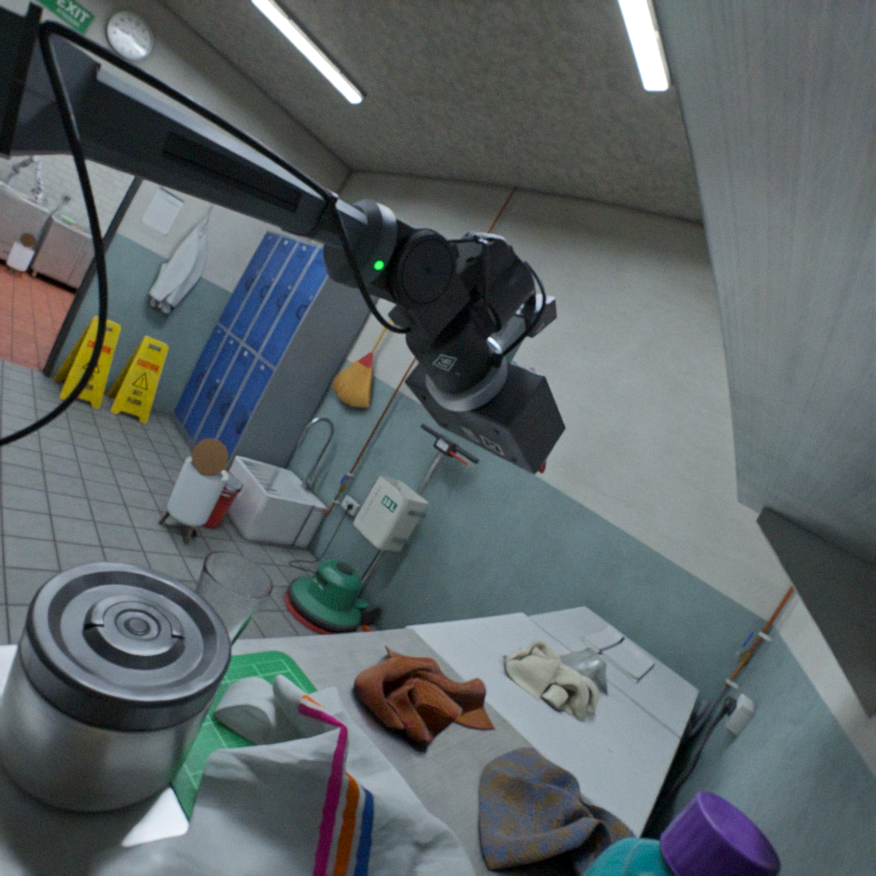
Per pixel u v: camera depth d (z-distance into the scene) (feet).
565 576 6.865
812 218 0.345
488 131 7.788
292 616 7.445
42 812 0.938
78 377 9.842
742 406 0.888
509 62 5.818
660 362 6.811
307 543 10.125
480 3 5.039
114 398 11.569
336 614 7.614
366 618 8.290
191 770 1.265
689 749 4.967
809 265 0.400
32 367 10.178
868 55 0.210
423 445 9.044
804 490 1.179
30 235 16.847
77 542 5.939
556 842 1.573
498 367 1.247
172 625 1.234
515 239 9.012
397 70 7.270
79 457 7.960
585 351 7.592
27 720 0.915
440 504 8.490
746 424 0.977
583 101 5.819
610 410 7.109
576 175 7.672
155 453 10.098
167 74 9.069
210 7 7.798
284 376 10.176
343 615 7.707
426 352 1.164
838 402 0.612
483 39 5.624
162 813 1.104
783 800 1.654
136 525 7.192
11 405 8.057
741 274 0.486
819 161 0.292
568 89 5.748
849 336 0.458
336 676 2.123
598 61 5.011
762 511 1.830
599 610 6.437
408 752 1.866
